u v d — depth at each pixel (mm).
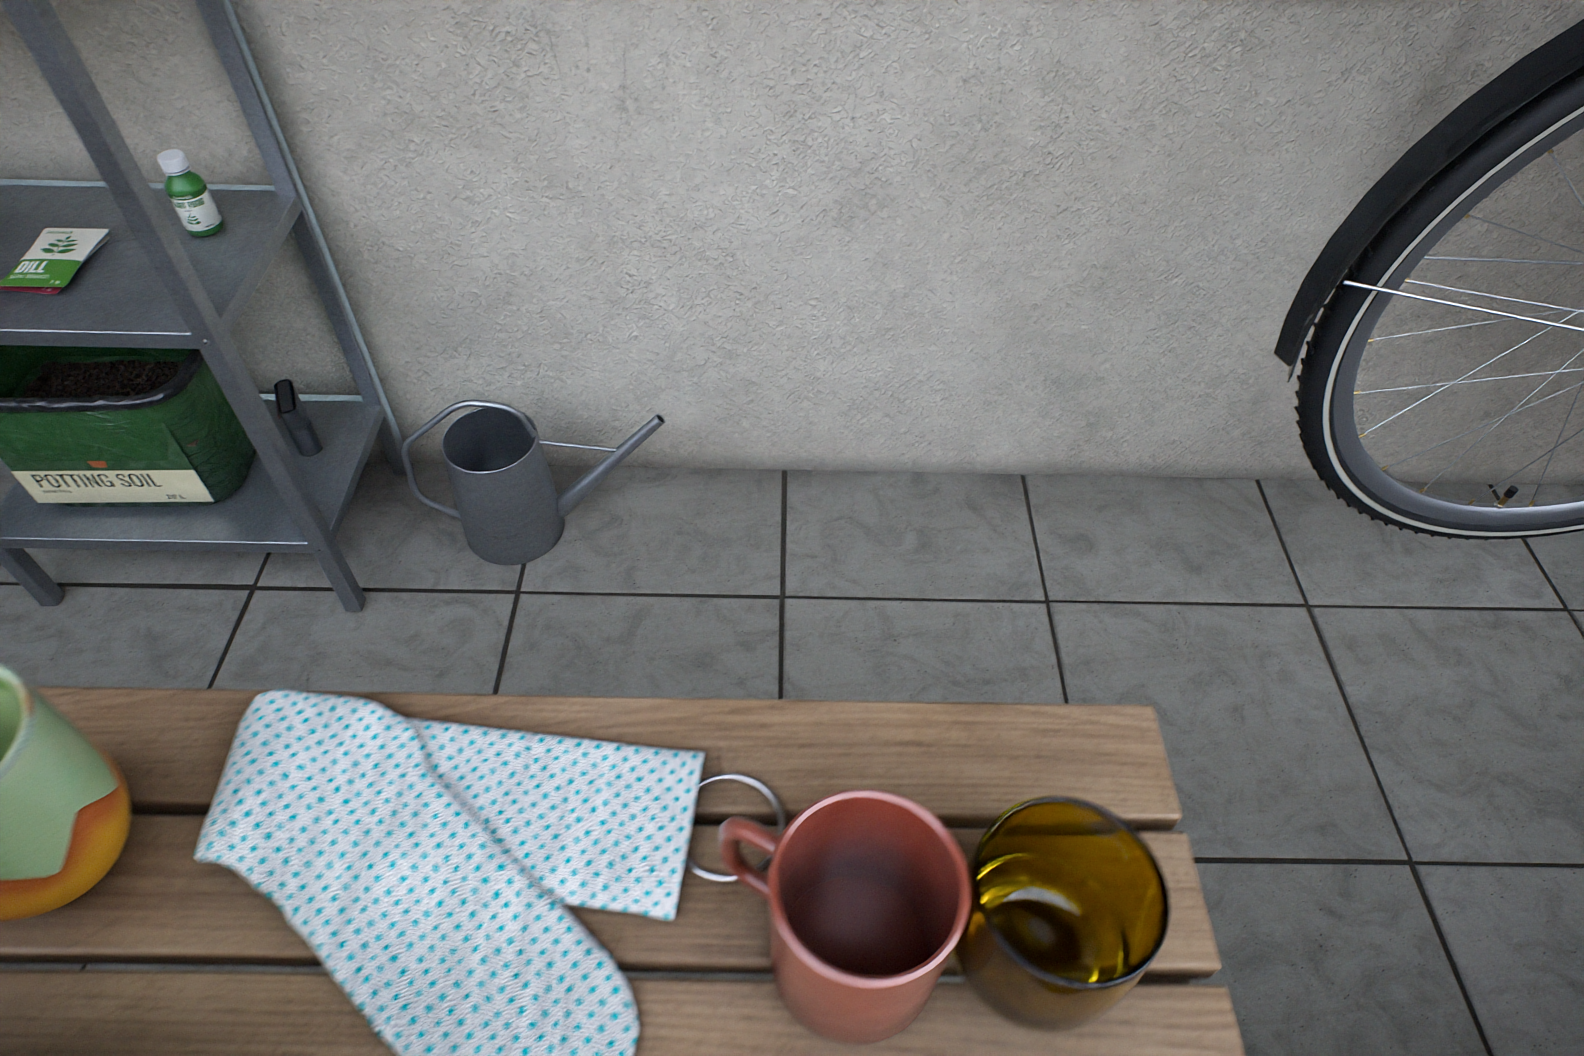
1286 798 1304
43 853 412
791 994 410
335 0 1094
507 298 1404
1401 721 1382
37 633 1435
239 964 454
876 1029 405
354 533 1566
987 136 1211
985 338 1452
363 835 464
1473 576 1552
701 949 450
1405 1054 1109
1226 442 1612
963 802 499
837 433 1605
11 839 397
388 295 1401
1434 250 1330
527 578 1514
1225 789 1311
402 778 484
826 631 1463
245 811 461
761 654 1436
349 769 485
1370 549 1583
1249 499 1649
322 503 1392
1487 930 1198
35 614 1457
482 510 1437
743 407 1562
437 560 1534
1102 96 1171
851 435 1608
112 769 454
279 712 497
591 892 457
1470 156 863
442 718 524
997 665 1430
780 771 508
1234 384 1516
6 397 1330
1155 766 513
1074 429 1593
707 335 1453
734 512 1610
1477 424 1576
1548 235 1311
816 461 1655
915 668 1424
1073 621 1482
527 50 1135
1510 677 1432
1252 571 1549
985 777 508
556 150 1230
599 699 534
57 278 1111
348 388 1537
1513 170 870
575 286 1387
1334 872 1242
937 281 1376
